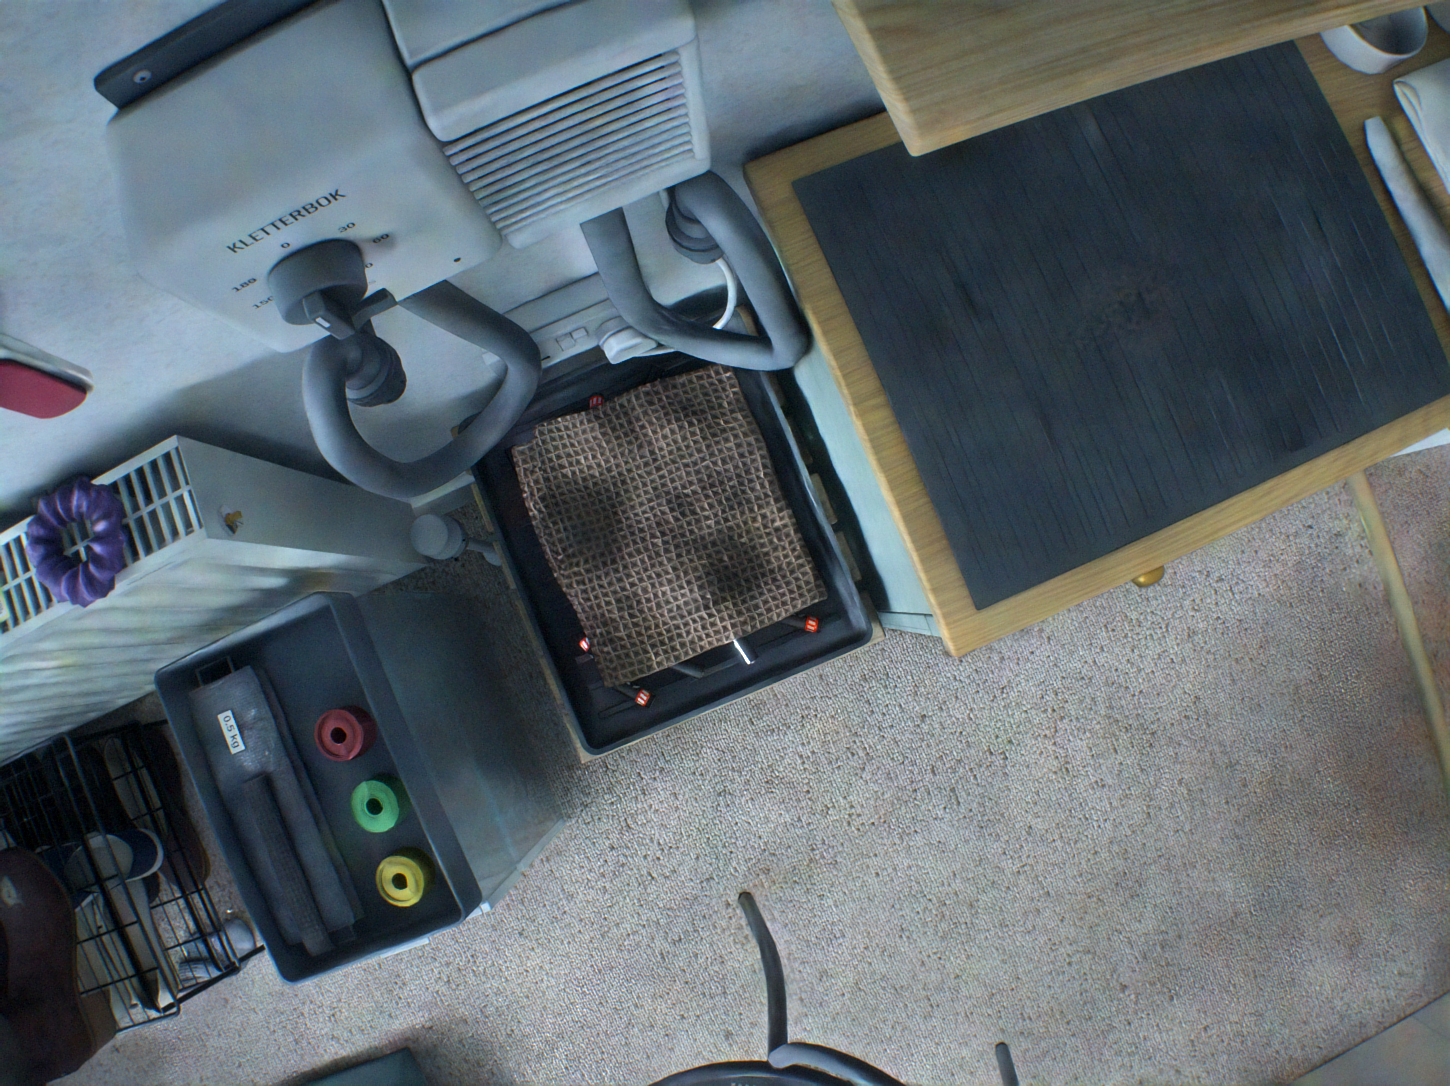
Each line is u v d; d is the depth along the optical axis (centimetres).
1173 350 74.8
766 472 107.9
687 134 50.4
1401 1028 148.3
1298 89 75.3
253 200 39.5
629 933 153.9
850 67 70.9
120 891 130.7
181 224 39.4
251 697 105.3
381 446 115.8
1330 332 74.7
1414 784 152.7
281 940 105.5
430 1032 153.7
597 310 91.7
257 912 103.4
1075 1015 152.5
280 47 39.5
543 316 91.8
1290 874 152.6
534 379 91.8
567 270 88.9
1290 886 152.6
